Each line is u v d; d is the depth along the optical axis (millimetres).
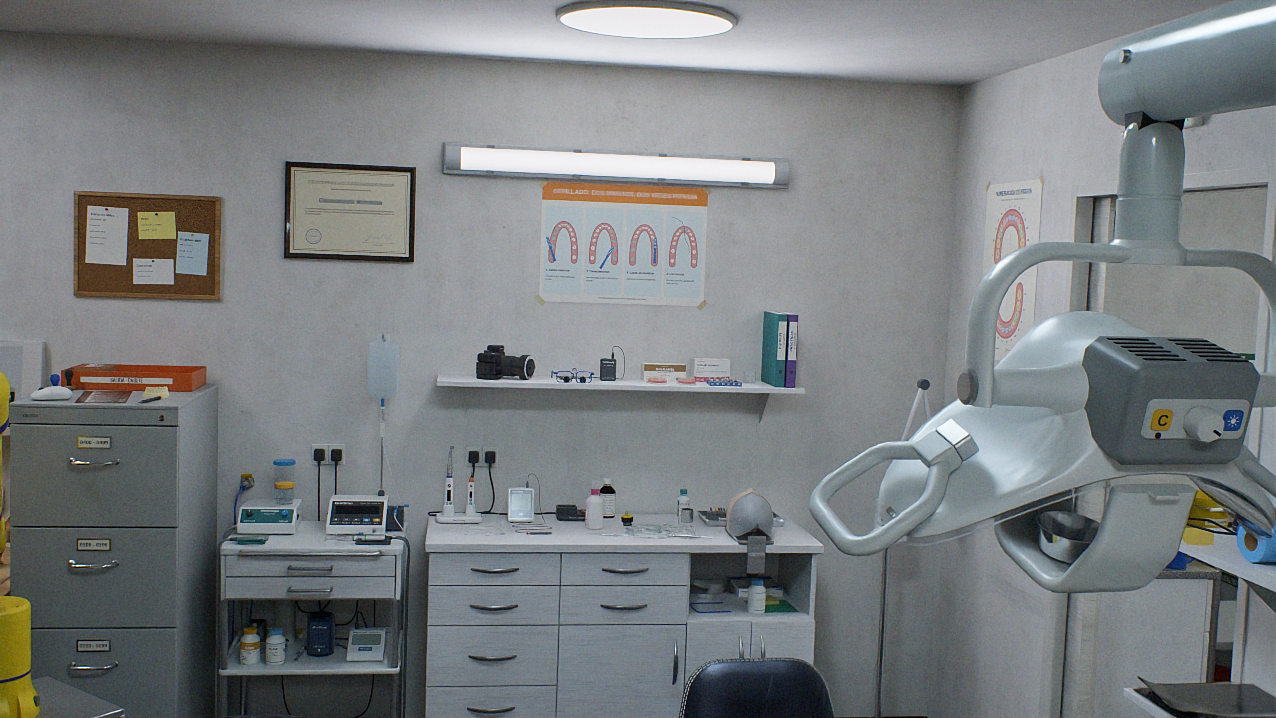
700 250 4553
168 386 4074
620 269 4518
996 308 811
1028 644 3988
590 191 4480
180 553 3814
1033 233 4023
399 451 4464
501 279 4464
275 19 3755
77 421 3699
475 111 4403
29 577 3717
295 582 3978
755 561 4165
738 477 4645
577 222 4483
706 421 4611
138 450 3730
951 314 4683
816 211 4603
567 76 4437
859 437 4698
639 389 4325
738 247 4574
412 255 4397
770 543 4175
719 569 4636
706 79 4507
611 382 4381
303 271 4366
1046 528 948
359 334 4410
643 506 4604
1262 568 2444
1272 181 2834
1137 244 832
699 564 4624
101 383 4044
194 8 3623
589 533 4242
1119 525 837
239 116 4294
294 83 4310
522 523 4357
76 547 3728
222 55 4269
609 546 4101
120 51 4223
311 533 4180
